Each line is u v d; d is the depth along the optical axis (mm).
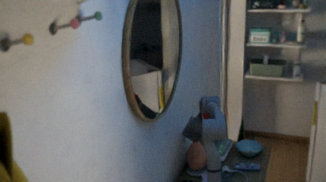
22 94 719
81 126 928
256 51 3421
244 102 3653
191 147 1689
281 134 3608
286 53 3336
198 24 1867
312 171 2862
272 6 3076
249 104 3640
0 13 624
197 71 1930
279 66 3215
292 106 3483
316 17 3138
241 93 3454
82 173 953
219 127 1127
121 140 1151
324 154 2707
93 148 994
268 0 3070
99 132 1017
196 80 1928
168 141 1586
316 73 3296
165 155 1565
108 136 1068
